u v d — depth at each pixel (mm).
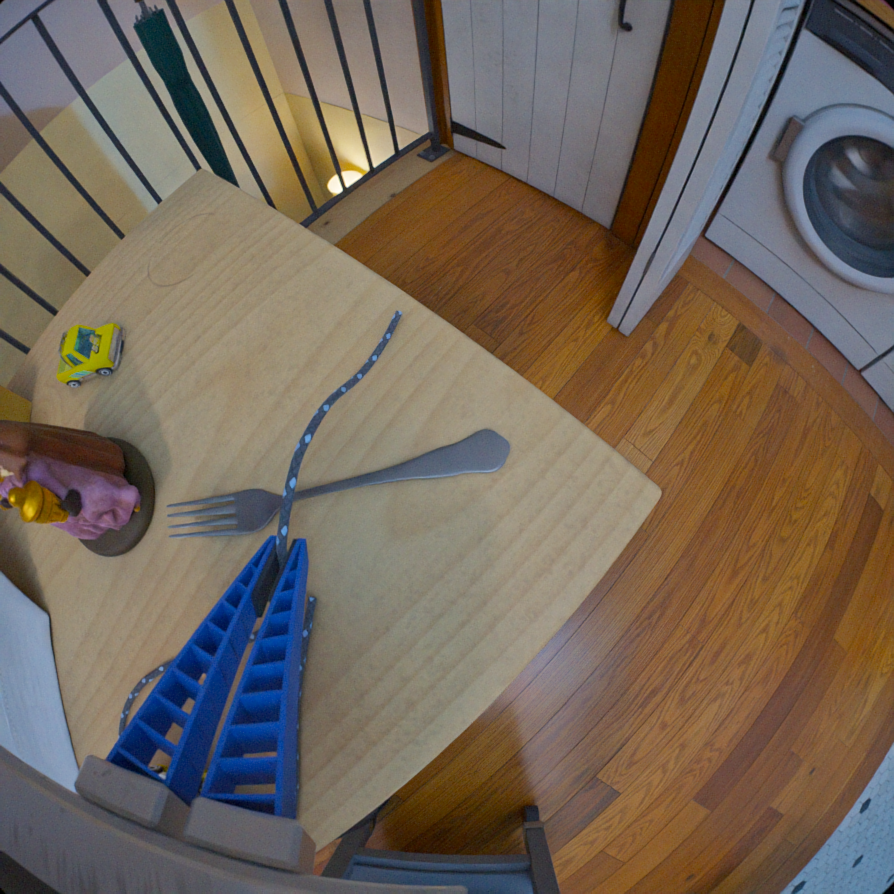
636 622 761
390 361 216
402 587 185
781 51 338
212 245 255
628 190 861
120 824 50
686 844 585
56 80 573
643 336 932
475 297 989
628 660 741
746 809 589
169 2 337
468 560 186
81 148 913
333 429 208
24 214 418
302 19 938
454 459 197
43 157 805
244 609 121
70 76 314
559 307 967
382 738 165
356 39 936
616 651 749
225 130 1353
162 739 74
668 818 618
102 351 222
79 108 790
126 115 966
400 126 1221
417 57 898
